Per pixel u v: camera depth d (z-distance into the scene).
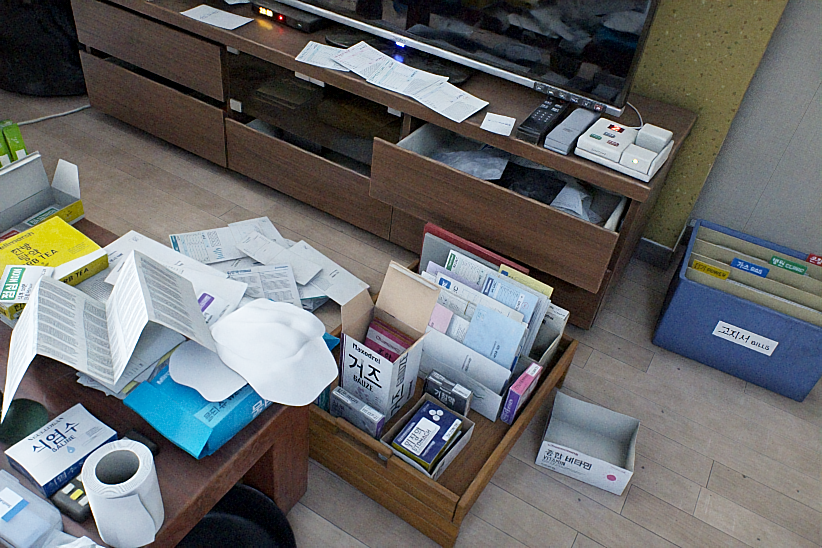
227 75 1.700
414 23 1.504
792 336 1.392
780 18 1.503
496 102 1.447
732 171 1.722
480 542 1.130
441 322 1.240
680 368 1.506
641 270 1.772
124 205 1.728
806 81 1.540
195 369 0.831
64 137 1.942
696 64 1.497
